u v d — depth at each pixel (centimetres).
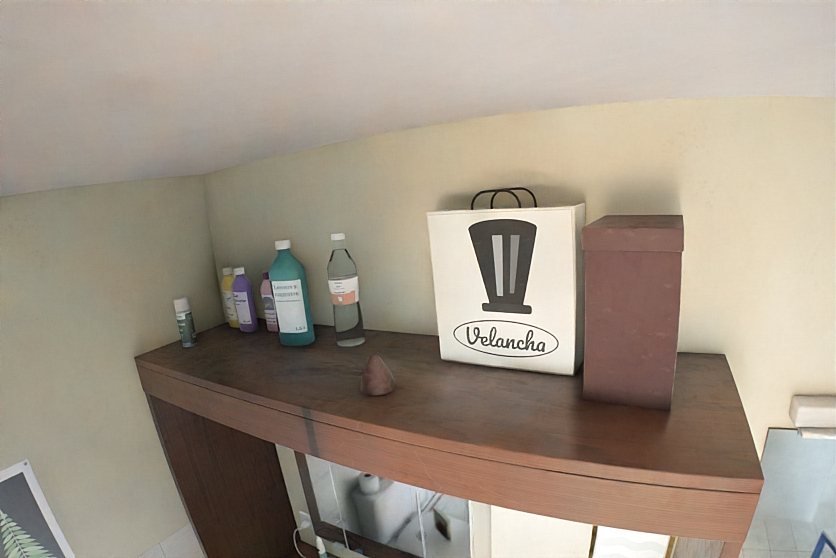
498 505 64.9
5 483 87.9
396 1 31.3
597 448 58.8
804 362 72.9
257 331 134.9
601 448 58.6
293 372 99.5
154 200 134.4
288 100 61.4
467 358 95.1
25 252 97.4
